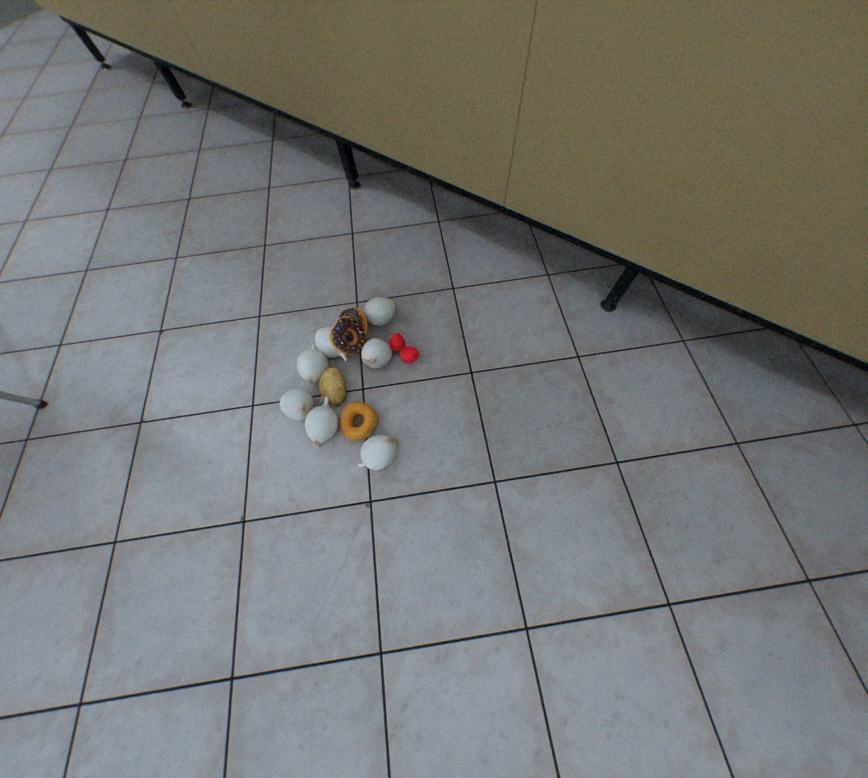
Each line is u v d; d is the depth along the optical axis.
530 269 1.054
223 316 1.027
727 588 0.697
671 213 0.651
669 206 0.644
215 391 0.925
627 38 0.507
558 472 0.805
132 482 0.833
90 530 0.792
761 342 0.921
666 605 0.691
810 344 0.727
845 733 0.603
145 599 0.730
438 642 0.680
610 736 0.613
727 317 0.957
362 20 0.712
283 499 0.803
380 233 1.141
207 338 0.997
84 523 0.798
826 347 0.713
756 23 0.430
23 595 0.742
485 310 0.999
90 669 0.683
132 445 0.872
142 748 0.631
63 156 1.386
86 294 1.083
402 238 1.128
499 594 0.708
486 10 0.579
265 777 0.609
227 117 1.453
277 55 0.913
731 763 0.593
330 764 0.612
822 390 0.860
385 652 0.677
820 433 0.817
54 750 0.635
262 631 0.698
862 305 0.587
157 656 0.688
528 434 0.843
